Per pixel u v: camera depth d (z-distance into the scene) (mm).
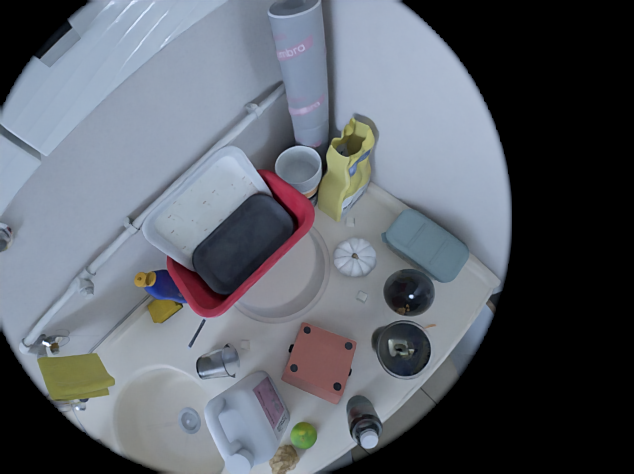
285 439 508
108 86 113
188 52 367
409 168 504
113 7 89
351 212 682
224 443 333
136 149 422
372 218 655
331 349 464
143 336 738
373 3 287
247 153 627
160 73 362
